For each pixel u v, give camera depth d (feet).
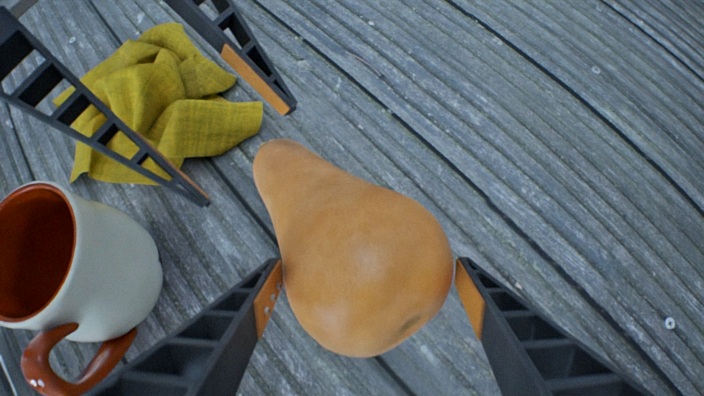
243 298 0.404
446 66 1.141
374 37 1.202
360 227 0.419
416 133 1.067
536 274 0.904
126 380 0.254
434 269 0.427
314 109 1.121
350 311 0.404
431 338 0.875
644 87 1.069
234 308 0.404
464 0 1.238
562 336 0.293
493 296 0.383
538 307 0.875
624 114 1.039
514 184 0.991
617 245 0.907
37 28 1.414
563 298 0.876
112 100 1.002
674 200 0.932
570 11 1.197
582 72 1.102
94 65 1.280
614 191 0.959
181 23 1.307
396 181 1.021
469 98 1.095
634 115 1.036
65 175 1.120
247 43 0.482
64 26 1.390
